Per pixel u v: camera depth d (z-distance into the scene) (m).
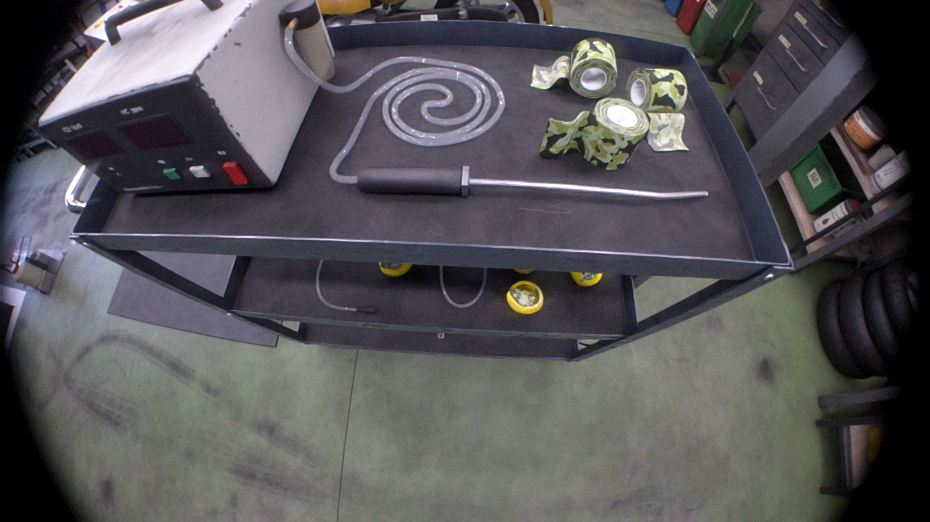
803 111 0.250
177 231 0.295
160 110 0.194
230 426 0.889
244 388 0.941
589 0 1.958
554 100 0.358
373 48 0.414
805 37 0.835
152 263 0.393
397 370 0.968
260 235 0.290
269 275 0.610
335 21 1.180
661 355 0.963
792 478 0.752
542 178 0.309
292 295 0.592
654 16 1.900
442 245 0.242
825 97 0.218
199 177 0.277
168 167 0.260
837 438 0.781
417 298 0.586
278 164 0.297
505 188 0.305
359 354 0.989
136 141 0.221
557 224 0.288
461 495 0.819
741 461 0.803
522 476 0.836
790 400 0.865
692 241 0.279
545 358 0.816
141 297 1.066
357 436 0.888
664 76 0.301
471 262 0.268
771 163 0.309
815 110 0.233
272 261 0.622
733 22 1.423
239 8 0.210
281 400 0.928
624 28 1.789
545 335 0.535
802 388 0.877
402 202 0.300
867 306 0.740
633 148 0.287
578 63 0.323
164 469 0.815
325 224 0.292
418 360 0.980
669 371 0.941
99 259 1.156
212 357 0.981
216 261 1.125
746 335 0.974
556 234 0.283
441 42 0.411
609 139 0.280
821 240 0.978
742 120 1.440
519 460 0.855
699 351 0.961
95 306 1.058
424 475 0.843
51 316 1.034
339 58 0.407
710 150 0.328
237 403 0.920
